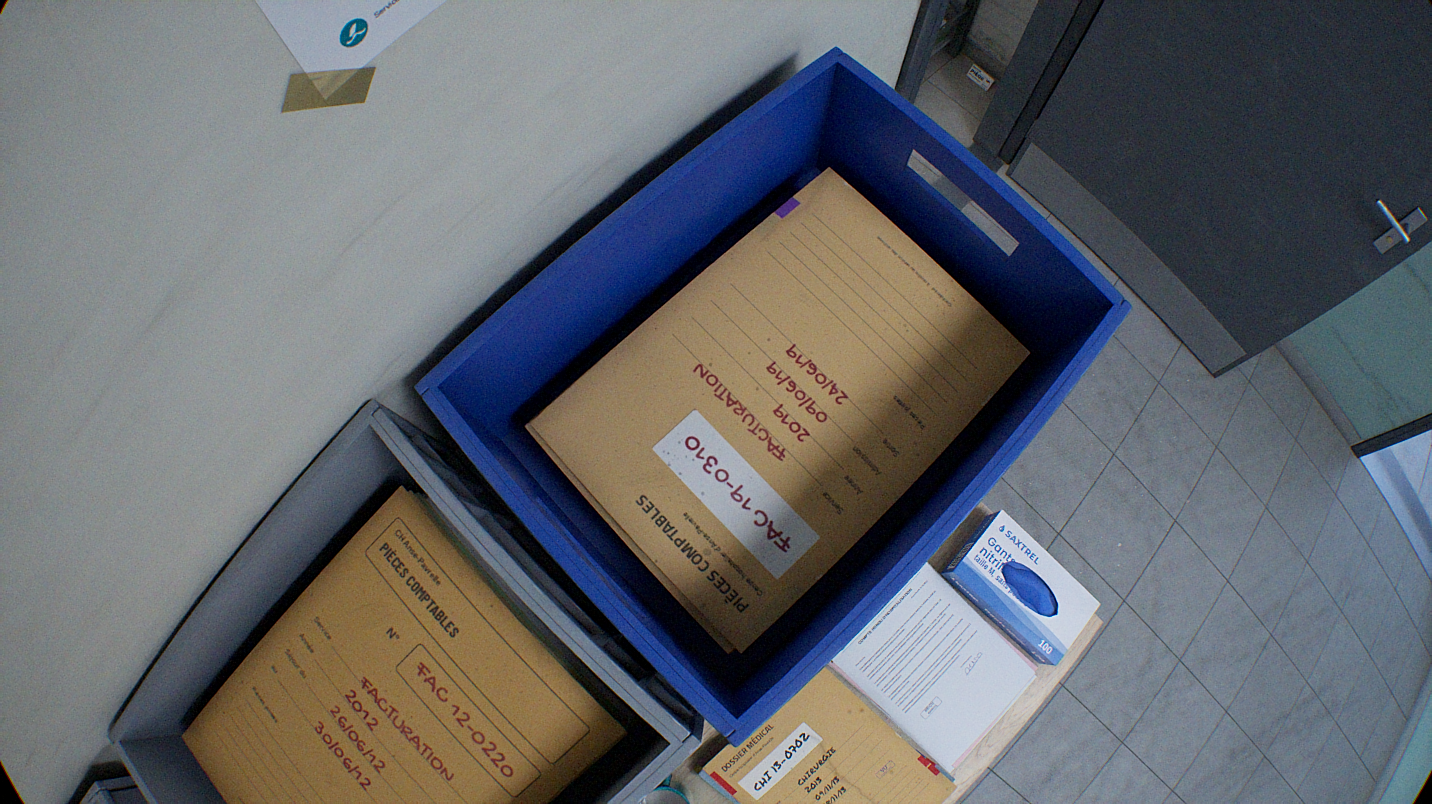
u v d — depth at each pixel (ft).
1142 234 6.065
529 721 1.448
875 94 1.707
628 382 1.822
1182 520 6.094
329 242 1.064
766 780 3.211
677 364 1.835
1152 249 6.085
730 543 1.712
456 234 1.343
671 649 1.410
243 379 1.090
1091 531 6.088
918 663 3.475
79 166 0.555
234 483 1.244
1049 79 5.790
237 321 0.991
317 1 0.709
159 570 1.163
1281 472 6.206
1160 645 5.755
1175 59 4.347
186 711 1.461
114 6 0.463
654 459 1.768
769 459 1.769
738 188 1.899
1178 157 5.042
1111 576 5.963
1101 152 5.771
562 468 1.782
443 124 1.089
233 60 0.669
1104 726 5.558
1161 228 5.795
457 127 1.122
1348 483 6.142
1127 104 5.107
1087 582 5.956
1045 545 6.061
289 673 1.456
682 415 1.799
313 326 1.170
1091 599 3.357
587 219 1.707
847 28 1.969
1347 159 3.501
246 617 1.489
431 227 1.264
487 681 1.472
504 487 1.420
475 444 1.444
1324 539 5.969
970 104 7.387
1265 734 5.383
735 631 1.655
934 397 1.812
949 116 7.329
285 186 0.899
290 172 0.888
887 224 1.951
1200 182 5.016
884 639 3.514
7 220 0.488
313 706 1.436
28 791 0.955
